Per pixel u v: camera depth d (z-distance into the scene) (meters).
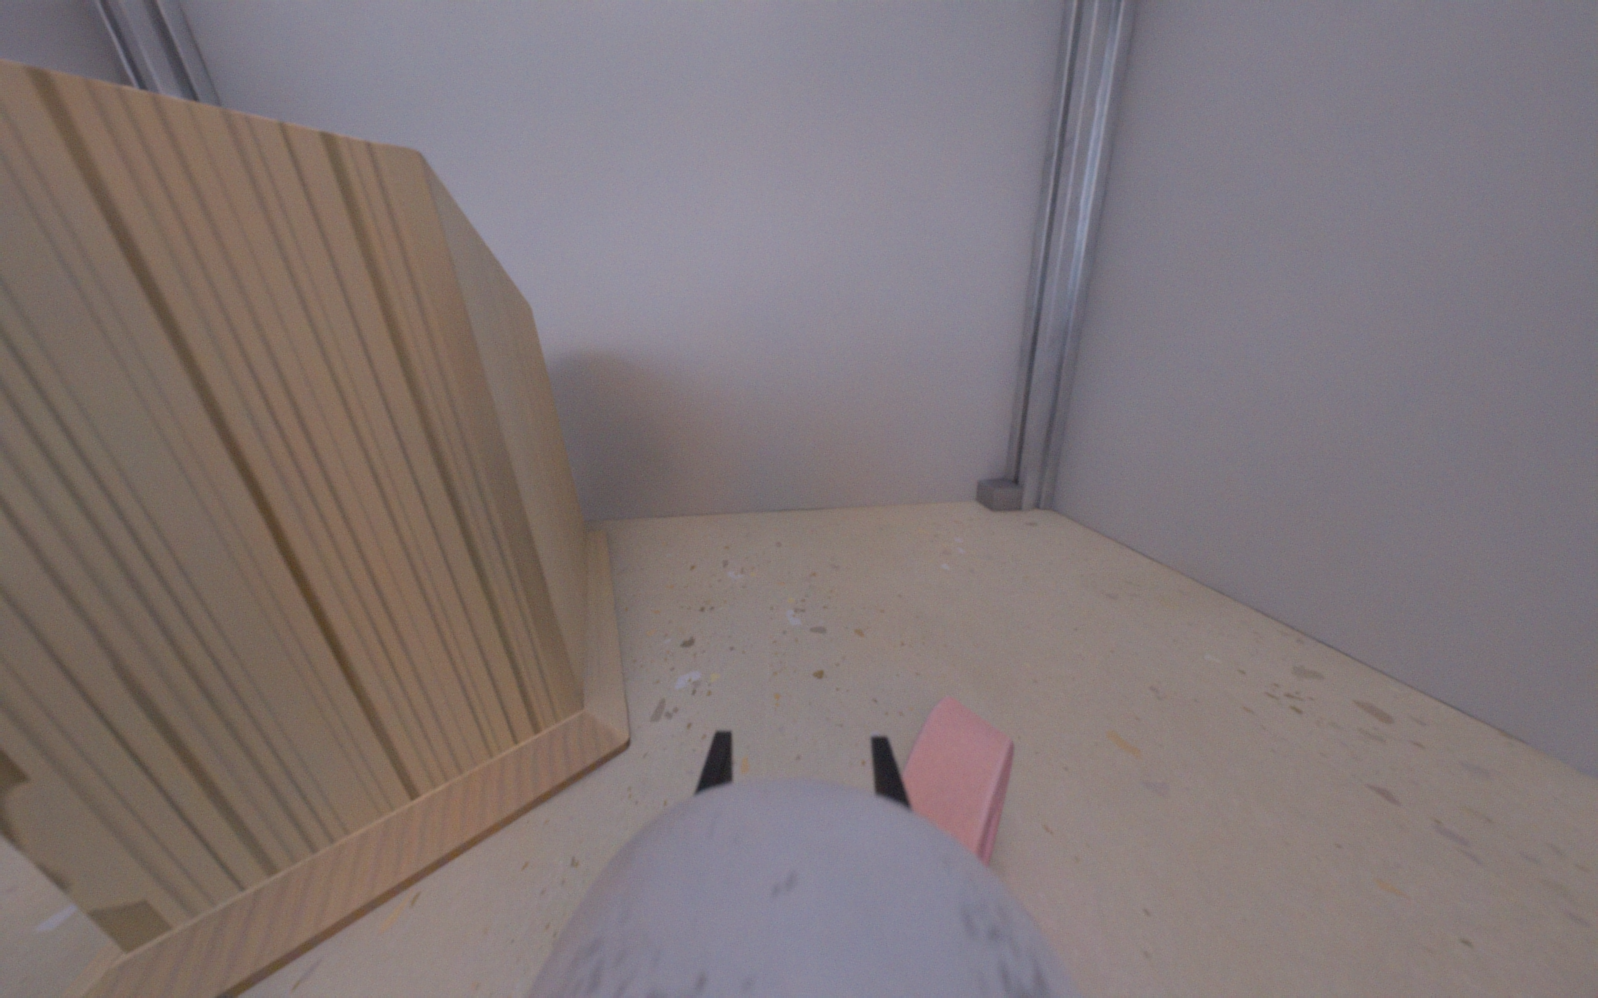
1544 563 0.144
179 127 0.088
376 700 0.130
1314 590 0.207
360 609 0.123
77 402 0.087
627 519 0.465
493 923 0.118
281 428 0.106
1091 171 0.318
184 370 0.094
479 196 0.365
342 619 0.121
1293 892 0.114
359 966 0.111
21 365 0.082
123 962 0.106
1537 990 0.094
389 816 0.138
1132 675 0.193
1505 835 0.123
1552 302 0.139
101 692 0.096
